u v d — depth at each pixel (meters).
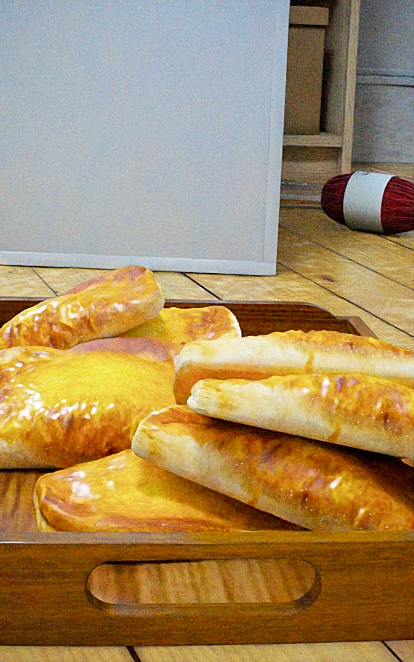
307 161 2.264
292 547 0.598
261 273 1.444
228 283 1.403
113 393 0.800
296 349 0.736
